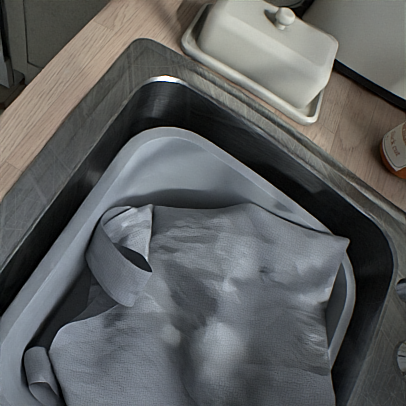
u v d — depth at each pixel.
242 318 0.370
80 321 0.440
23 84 1.473
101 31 0.413
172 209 0.452
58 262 0.360
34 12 1.000
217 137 0.423
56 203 0.368
